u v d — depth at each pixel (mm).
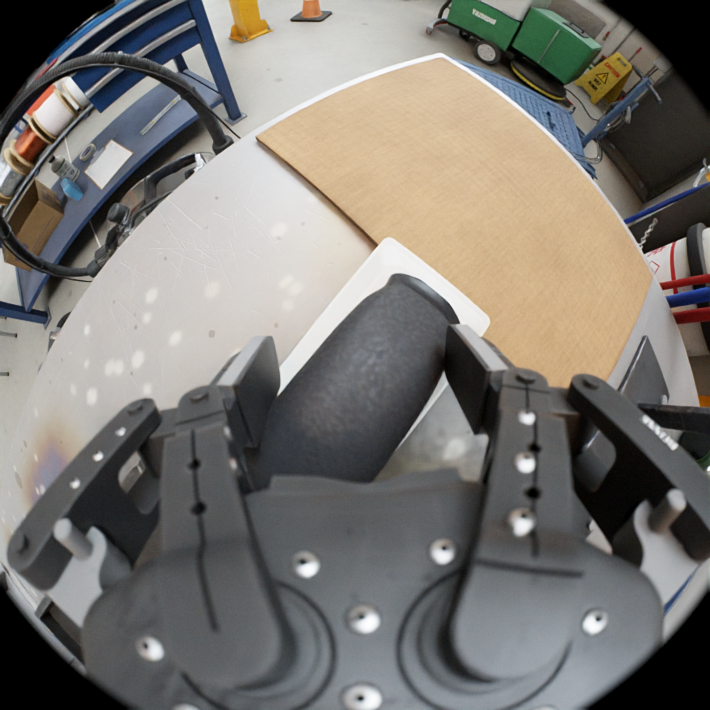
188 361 150
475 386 78
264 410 91
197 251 154
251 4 825
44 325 924
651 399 160
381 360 96
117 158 825
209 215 156
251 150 161
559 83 989
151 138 843
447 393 156
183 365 150
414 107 165
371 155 160
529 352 156
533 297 159
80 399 143
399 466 152
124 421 55
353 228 160
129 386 146
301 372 98
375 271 134
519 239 161
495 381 72
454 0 810
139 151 837
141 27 299
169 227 154
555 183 168
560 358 157
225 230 156
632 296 166
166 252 153
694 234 232
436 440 154
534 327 157
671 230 356
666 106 541
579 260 163
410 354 100
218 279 154
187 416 57
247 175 159
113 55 161
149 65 231
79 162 818
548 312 159
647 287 168
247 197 158
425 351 104
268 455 84
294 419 86
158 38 390
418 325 109
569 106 1191
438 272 156
